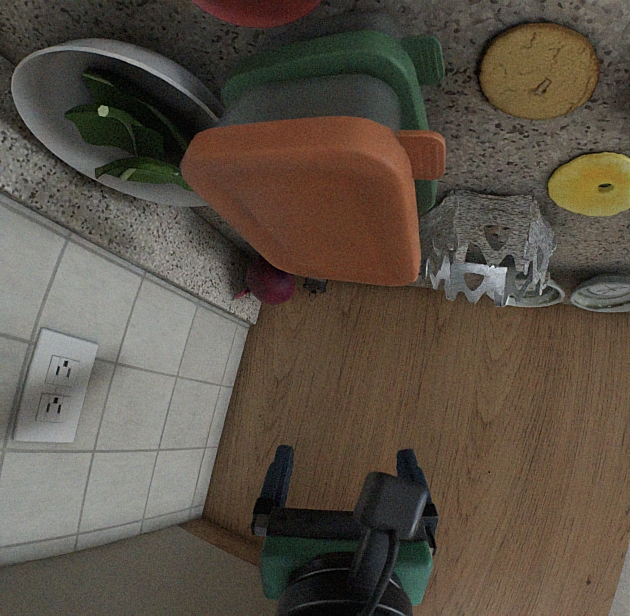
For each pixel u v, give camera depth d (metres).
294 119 0.121
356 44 0.124
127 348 0.393
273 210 0.167
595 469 0.366
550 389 0.420
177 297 0.459
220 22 0.171
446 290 0.357
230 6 0.133
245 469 0.549
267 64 0.143
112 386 0.377
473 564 0.388
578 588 0.325
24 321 0.277
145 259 0.387
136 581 0.317
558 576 0.340
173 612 0.285
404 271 0.200
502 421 0.433
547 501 0.378
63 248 0.305
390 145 0.114
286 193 0.149
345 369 0.539
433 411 0.472
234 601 0.334
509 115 0.189
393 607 0.107
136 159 0.235
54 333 0.302
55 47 0.142
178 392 0.481
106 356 0.367
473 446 0.438
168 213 0.407
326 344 0.562
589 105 0.158
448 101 0.194
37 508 0.290
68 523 0.323
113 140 0.266
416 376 0.496
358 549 0.112
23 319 0.276
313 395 0.545
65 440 0.318
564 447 0.391
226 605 0.322
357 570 0.109
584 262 0.323
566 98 0.151
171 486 0.480
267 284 0.497
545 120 0.182
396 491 0.105
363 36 0.125
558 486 0.379
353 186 0.134
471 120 0.203
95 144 0.258
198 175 0.147
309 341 0.575
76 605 0.244
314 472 0.508
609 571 0.316
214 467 0.570
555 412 0.409
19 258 0.266
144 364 0.419
